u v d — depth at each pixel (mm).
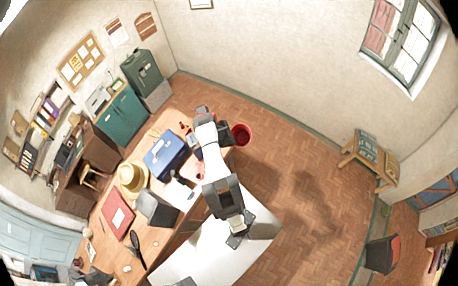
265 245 595
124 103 1754
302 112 1771
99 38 1226
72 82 1125
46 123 800
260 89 1988
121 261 548
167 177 775
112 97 1550
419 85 348
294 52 1248
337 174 1479
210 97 2346
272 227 633
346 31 717
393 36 420
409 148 688
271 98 1979
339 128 1480
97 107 1397
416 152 582
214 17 1459
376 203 1137
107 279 312
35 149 713
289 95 1723
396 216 897
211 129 425
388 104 761
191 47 2146
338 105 1293
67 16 584
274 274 1100
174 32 2053
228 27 1485
